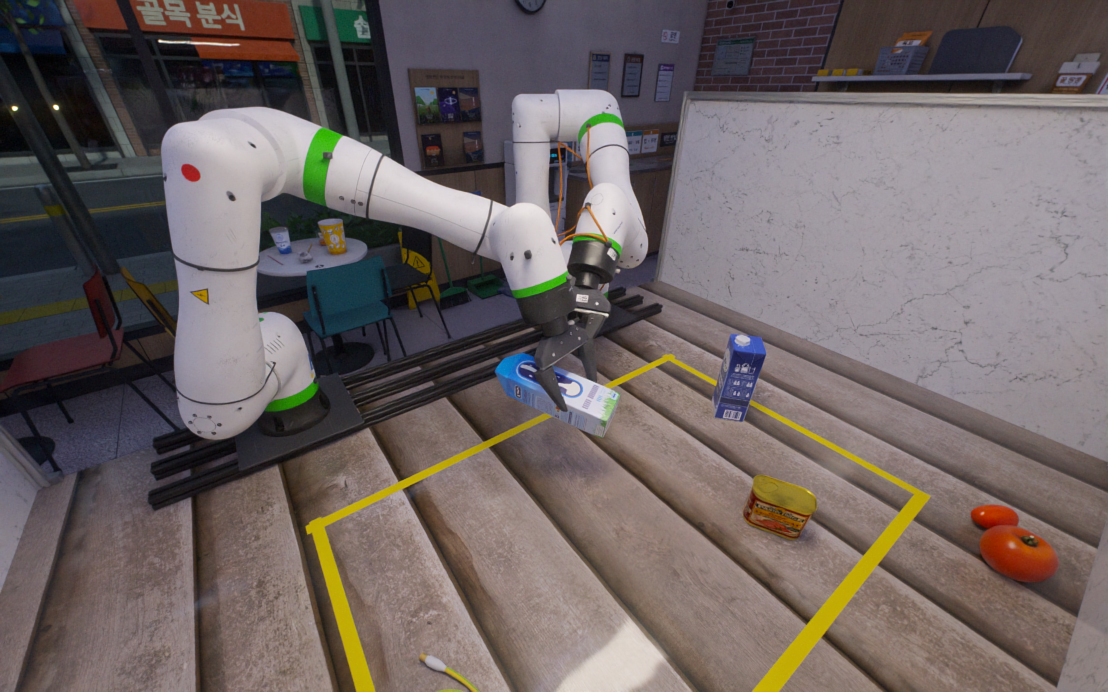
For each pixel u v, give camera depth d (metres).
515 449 0.956
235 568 0.719
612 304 1.512
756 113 1.283
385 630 0.637
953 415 1.055
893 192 1.078
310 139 0.672
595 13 3.376
